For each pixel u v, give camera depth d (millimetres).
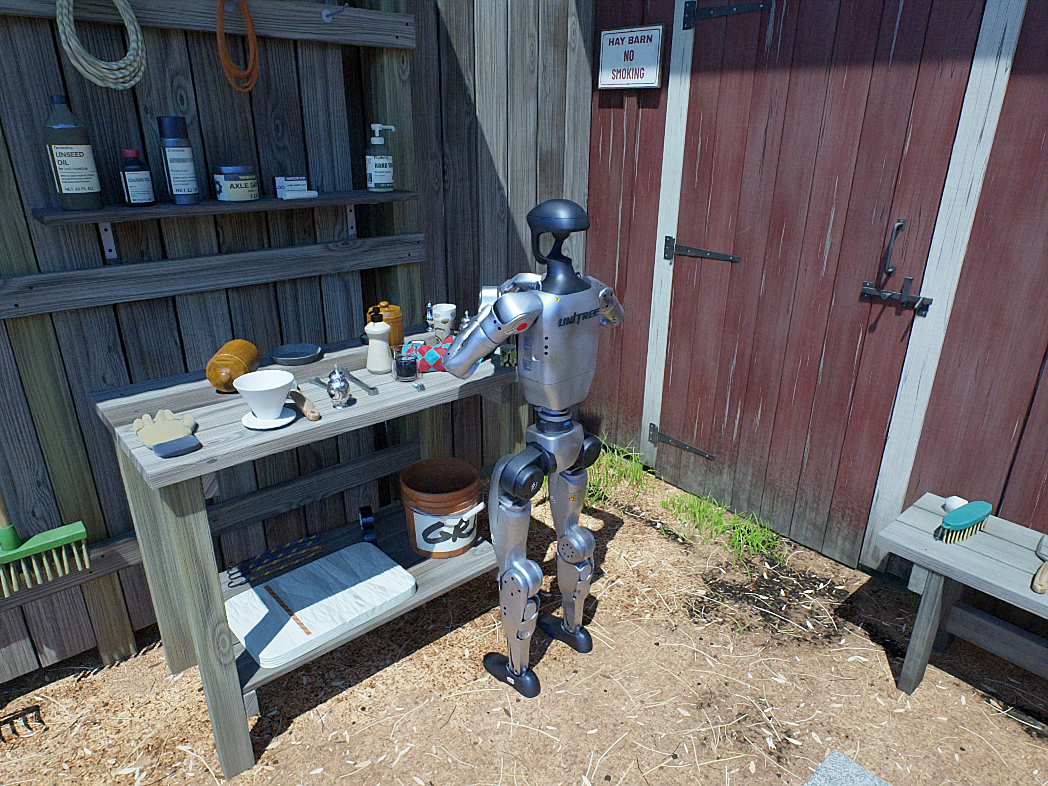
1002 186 1845
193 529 1402
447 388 1710
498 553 1784
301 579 1929
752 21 2230
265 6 1726
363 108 2194
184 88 1694
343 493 2363
